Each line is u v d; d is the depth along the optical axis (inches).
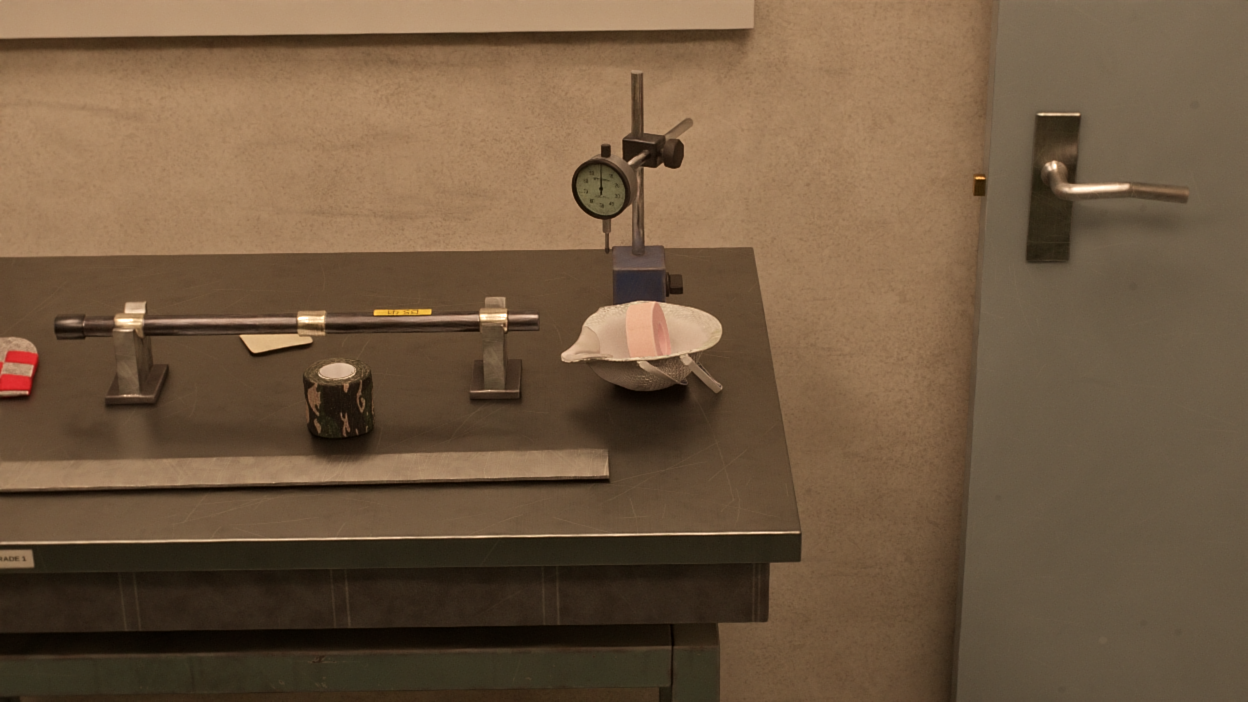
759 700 101.32
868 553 98.17
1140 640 91.68
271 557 68.18
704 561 68.39
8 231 91.39
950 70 88.93
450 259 88.50
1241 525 89.32
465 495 70.37
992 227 84.24
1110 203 83.72
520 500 70.03
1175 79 81.63
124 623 70.03
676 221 91.51
